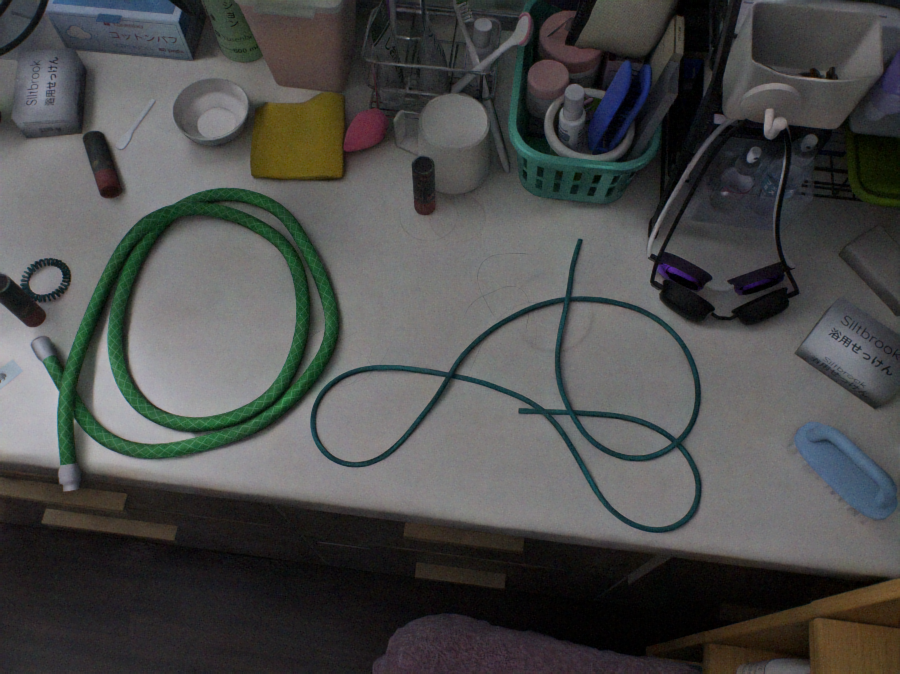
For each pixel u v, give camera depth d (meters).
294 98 0.950
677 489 0.775
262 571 1.497
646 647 1.447
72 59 0.924
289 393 0.795
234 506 1.027
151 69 0.965
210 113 0.935
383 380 0.816
